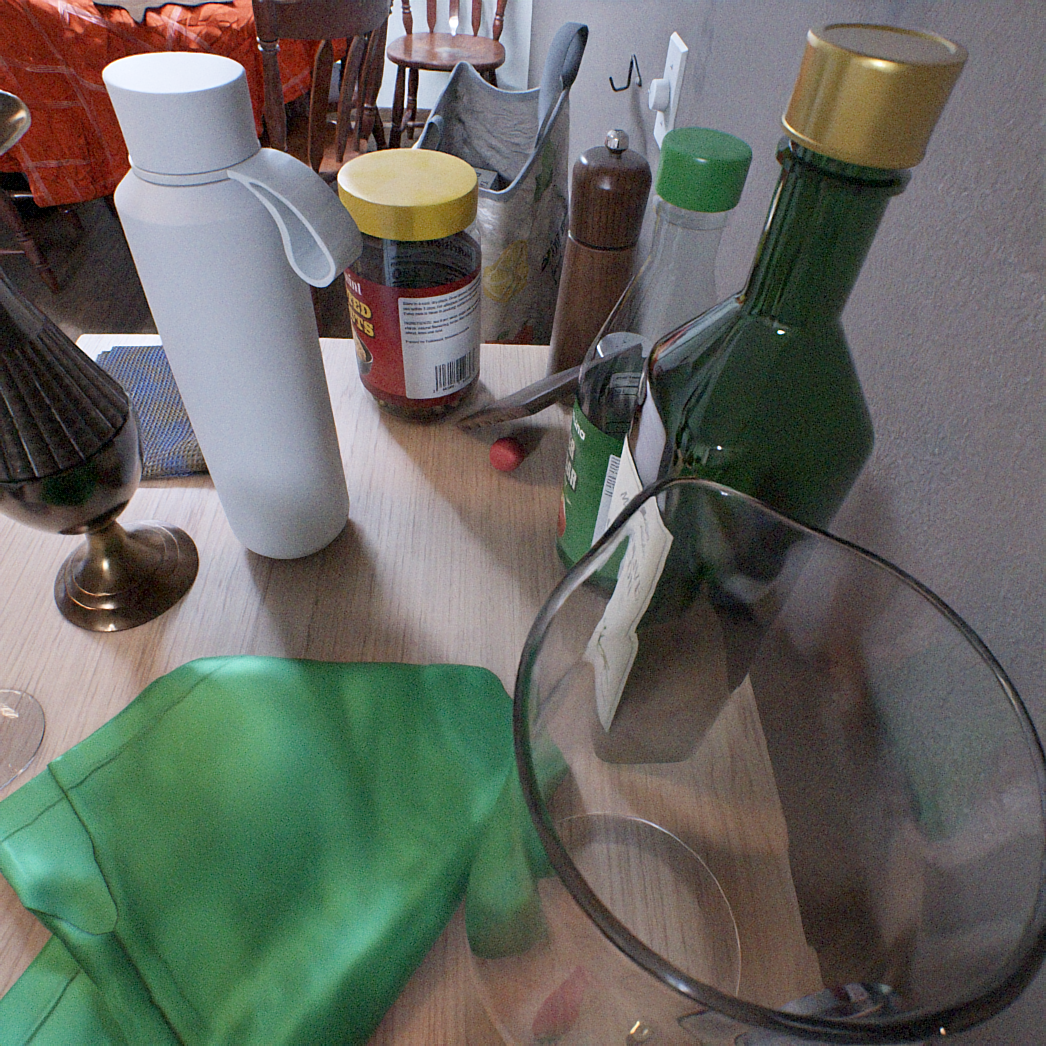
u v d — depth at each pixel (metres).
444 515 0.435
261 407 0.314
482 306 0.992
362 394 0.506
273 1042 0.240
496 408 0.415
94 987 0.257
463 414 0.500
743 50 0.556
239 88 0.240
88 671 0.347
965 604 0.302
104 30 1.530
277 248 0.275
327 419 0.354
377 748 0.319
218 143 0.243
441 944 0.281
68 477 0.290
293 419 0.329
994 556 0.284
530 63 2.866
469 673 0.351
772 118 0.503
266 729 0.319
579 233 0.426
